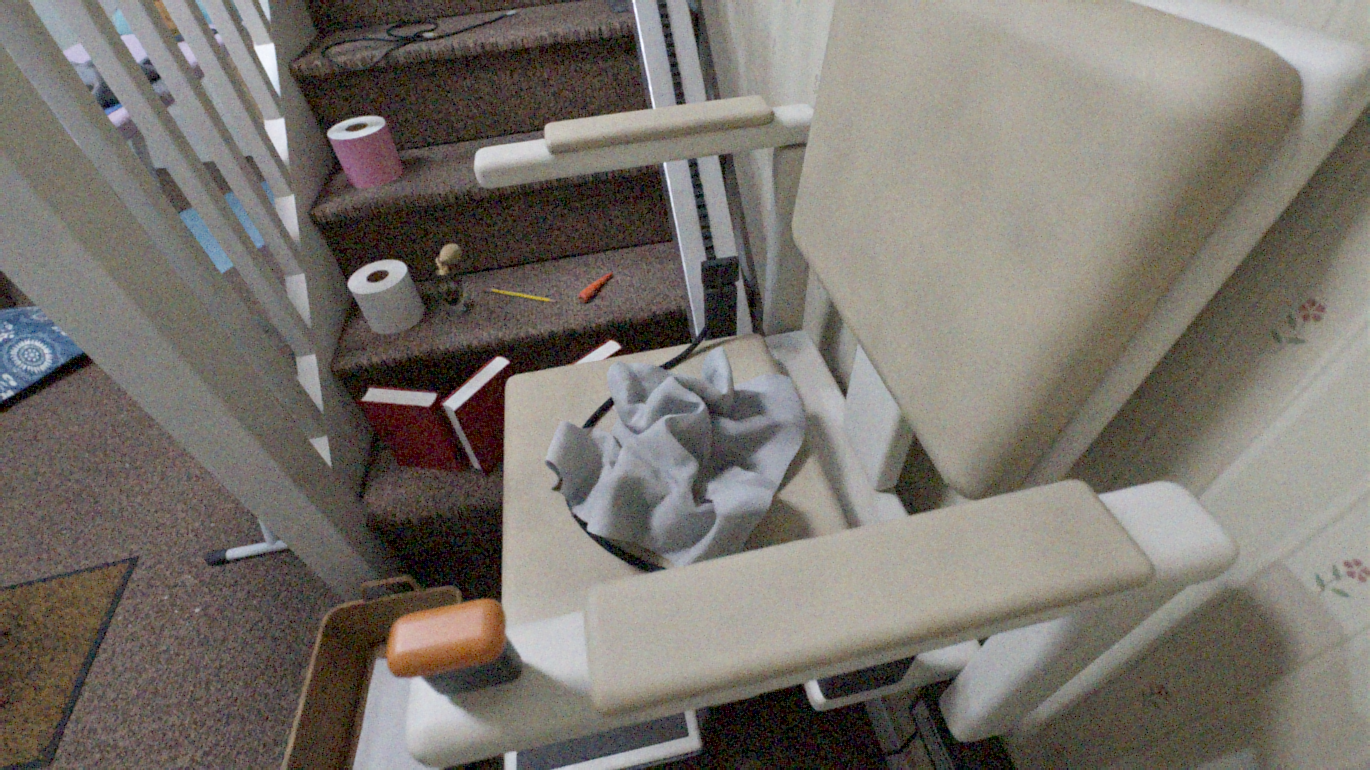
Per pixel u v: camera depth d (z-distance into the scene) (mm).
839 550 260
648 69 1034
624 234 1295
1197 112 230
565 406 682
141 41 785
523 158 612
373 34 1247
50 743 1002
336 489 986
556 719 234
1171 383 347
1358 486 263
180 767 973
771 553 262
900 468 616
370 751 965
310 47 1204
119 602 1193
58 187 560
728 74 1167
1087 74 270
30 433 1559
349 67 1136
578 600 515
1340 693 283
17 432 1564
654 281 1215
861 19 456
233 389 767
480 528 1171
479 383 1043
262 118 2588
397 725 988
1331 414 269
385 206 1124
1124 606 299
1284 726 314
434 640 204
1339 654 281
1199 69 229
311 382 1046
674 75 1028
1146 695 406
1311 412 277
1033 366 325
